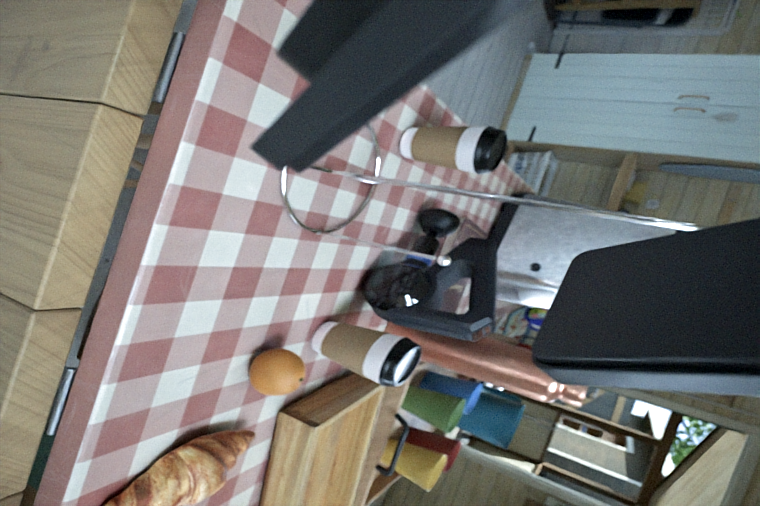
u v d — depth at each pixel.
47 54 0.313
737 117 2.562
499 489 3.398
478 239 0.571
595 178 3.349
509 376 0.582
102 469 0.323
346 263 0.517
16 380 0.290
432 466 0.769
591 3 3.261
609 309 0.069
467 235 0.788
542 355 0.069
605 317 0.068
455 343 0.623
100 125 0.284
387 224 0.571
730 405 2.697
